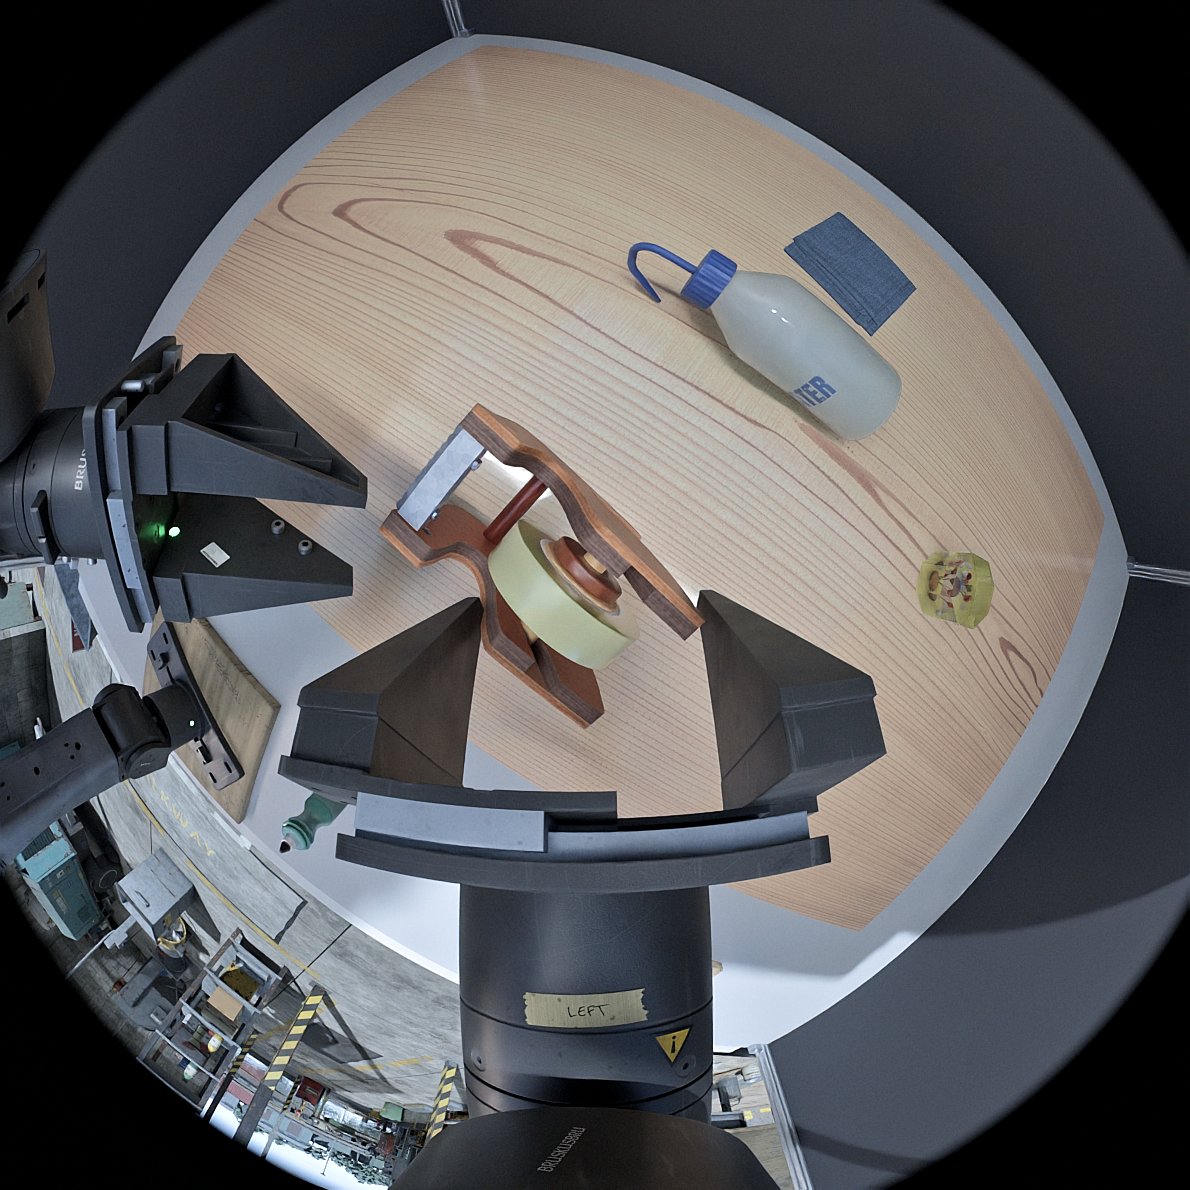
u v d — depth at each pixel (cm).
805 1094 25.3
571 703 17.3
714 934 36.8
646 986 5.8
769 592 32.9
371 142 27.1
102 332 19.9
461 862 6.8
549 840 7.6
